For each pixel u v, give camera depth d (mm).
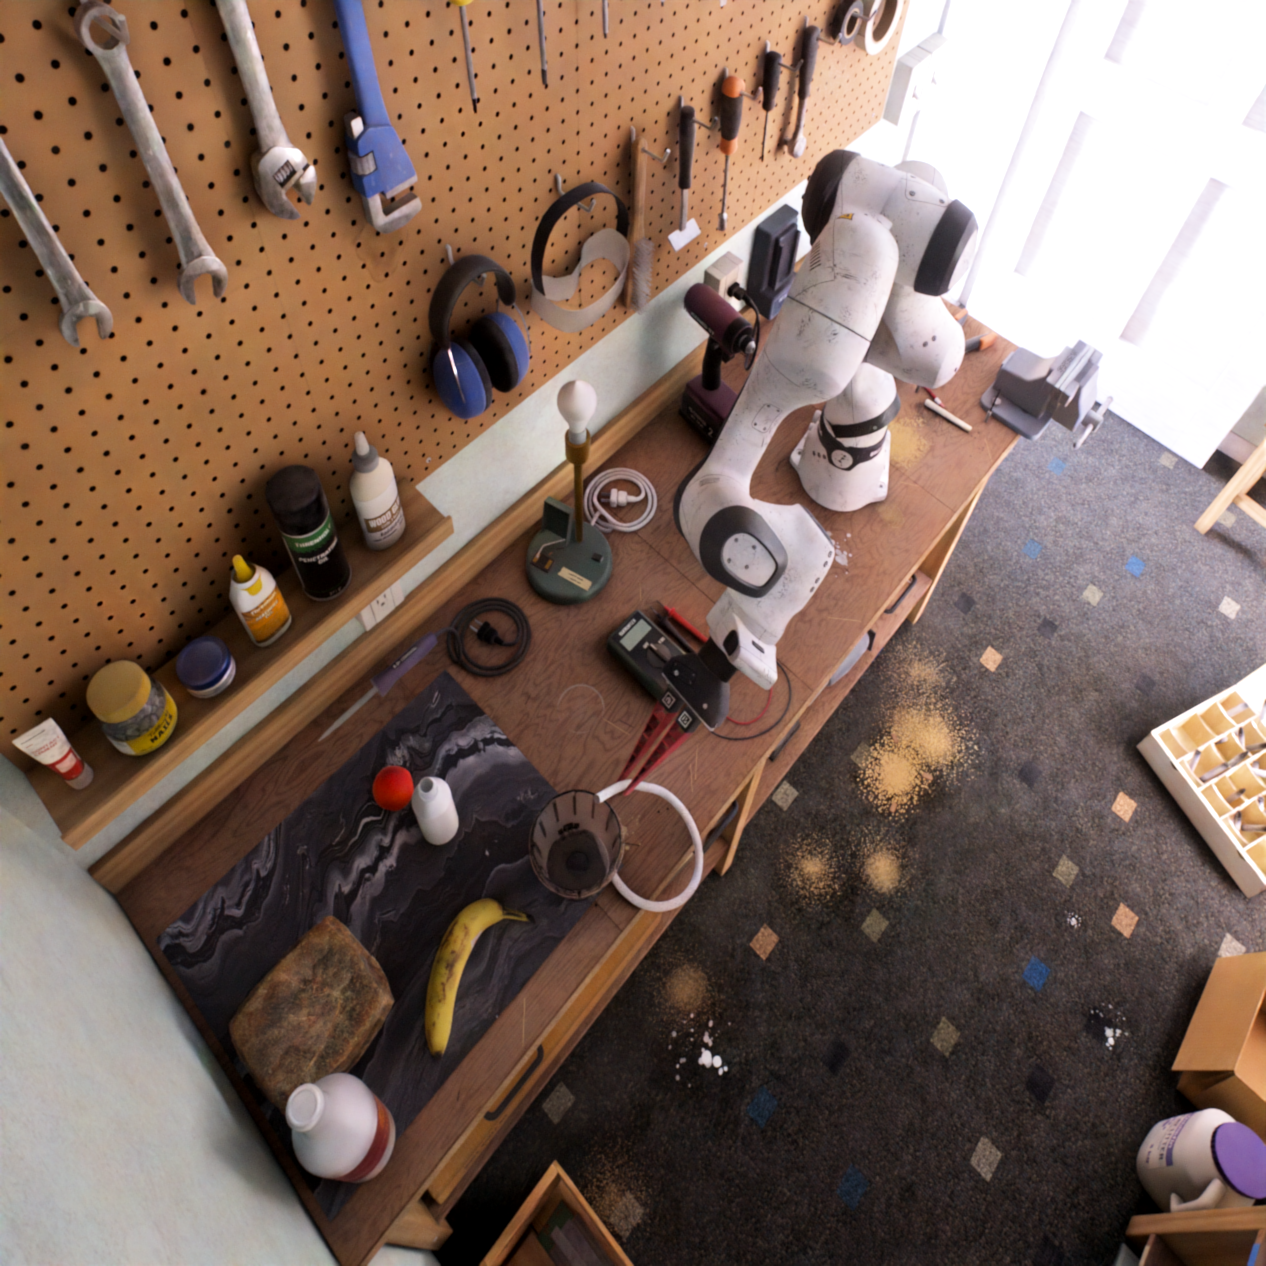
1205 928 2150
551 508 1499
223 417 932
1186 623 2616
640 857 1277
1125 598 2653
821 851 2202
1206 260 2612
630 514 1604
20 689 914
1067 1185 1858
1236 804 2262
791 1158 1855
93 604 928
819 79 1529
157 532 944
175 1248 643
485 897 1235
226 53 742
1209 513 2748
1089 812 2290
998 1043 1991
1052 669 2510
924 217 1030
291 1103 853
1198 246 2608
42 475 811
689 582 1533
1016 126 2830
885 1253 1780
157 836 1219
